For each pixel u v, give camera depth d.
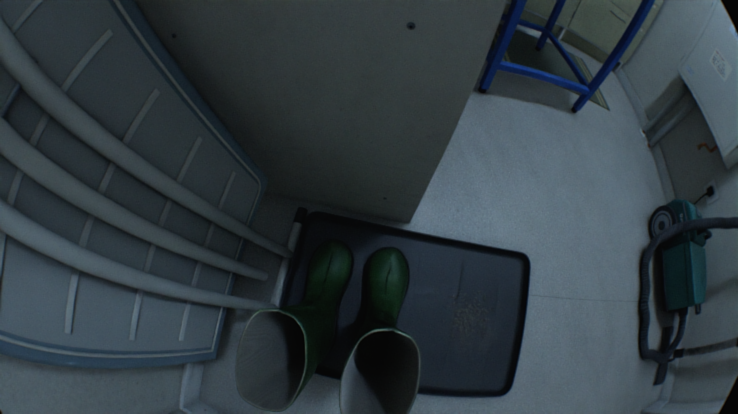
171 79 0.193
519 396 0.404
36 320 0.060
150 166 0.181
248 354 0.226
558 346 0.440
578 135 0.679
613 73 0.896
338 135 0.327
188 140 0.242
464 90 0.210
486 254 0.538
